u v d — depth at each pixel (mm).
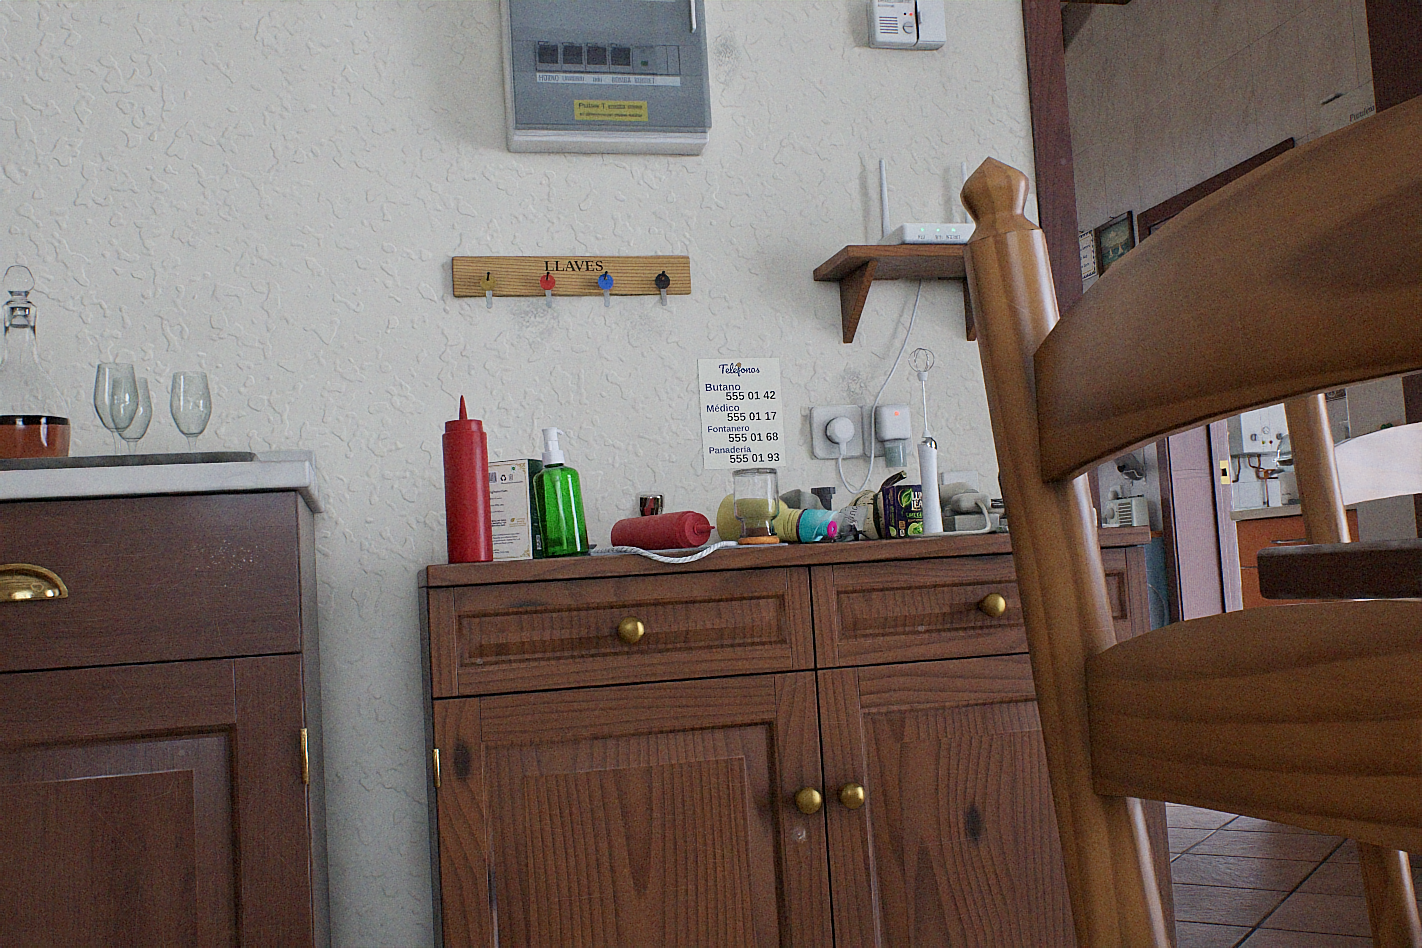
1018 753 1856
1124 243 5646
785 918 1764
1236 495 8419
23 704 1468
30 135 1950
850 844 1790
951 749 1834
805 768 1784
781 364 2180
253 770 1515
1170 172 5319
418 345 2051
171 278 1978
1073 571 526
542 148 2095
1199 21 5097
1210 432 5439
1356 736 362
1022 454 532
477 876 1678
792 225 2204
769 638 1796
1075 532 527
